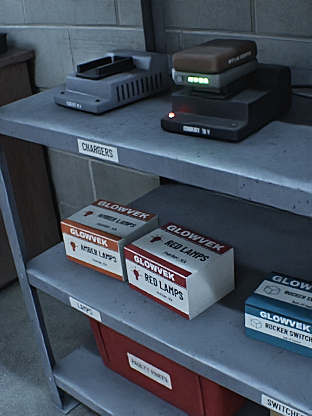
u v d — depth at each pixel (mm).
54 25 1583
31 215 1854
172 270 949
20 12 1659
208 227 1249
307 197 612
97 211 1172
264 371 839
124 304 1029
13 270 1853
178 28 1288
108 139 818
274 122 814
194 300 958
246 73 781
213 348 898
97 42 1487
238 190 676
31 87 1787
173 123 800
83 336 1610
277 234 1192
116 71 959
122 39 1421
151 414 1168
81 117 928
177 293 962
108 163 1679
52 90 1112
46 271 1154
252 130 771
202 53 733
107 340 1234
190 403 1123
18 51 1684
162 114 897
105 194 1745
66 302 1096
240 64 768
